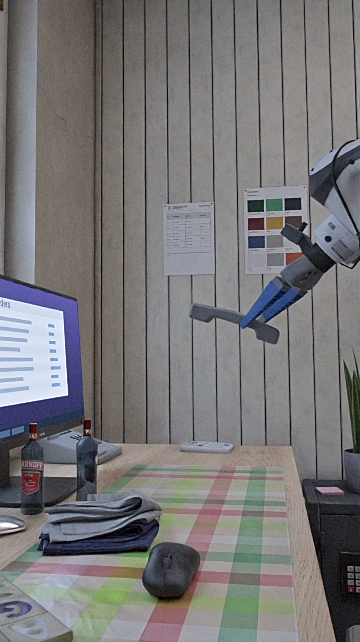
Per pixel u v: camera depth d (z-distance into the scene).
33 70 1.809
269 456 1.552
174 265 2.301
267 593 0.639
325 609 0.599
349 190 0.856
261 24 2.317
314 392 2.181
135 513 0.807
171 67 2.367
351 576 1.752
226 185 2.293
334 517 1.788
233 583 0.669
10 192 1.792
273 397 2.201
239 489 1.155
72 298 1.396
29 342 1.121
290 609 0.598
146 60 2.387
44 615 0.569
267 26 2.312
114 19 2.424
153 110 2.366
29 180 1.784
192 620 0.575
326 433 2.160
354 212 0.870
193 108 2.339
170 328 2.287
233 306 2.252
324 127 2.245
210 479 1.255
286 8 2.305
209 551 0.782
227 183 2.292
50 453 1.467
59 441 1.495
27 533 0.874
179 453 1.615
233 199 2.284
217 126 2.316
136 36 2.402
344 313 2.180
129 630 0.554
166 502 1.054
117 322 2.325
